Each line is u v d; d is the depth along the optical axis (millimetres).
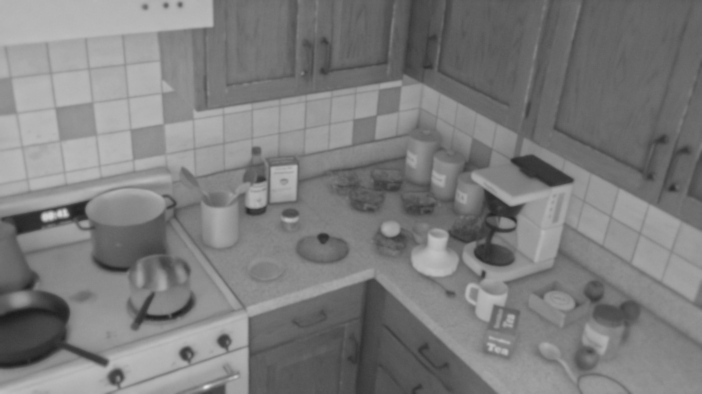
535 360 1884
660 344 1977
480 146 2624
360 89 2681
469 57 2110
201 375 1985
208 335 1939
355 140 2779
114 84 2162
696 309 1973
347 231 2399
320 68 2155
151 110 2264
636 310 2026
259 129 2516
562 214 2171
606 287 2206
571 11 1756
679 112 1563
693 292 1987
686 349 1965
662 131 1608
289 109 2548
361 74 2249
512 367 1854
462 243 2380
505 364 1862
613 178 1751
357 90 2676
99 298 2016
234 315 1967
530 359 1886
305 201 2563
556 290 2148
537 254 2205
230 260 2202
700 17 1478
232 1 1912
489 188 2101
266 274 2142
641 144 1667
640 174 1682
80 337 1867
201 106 2018
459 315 2033
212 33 1916
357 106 2710
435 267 2189
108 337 1874
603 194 2185
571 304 2051
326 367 2355
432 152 2672
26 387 1702
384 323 2339
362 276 2205
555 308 2010
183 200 2459
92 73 2111
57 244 2222
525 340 1954
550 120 1887
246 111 2456
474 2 2044
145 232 2091
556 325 2022
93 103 2154
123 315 1957
